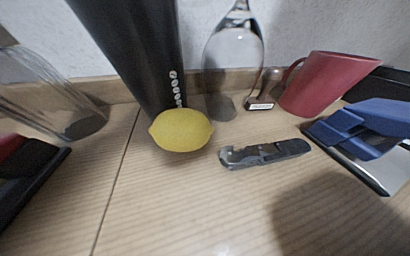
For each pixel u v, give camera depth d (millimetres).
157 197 87
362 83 201
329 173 106
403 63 348
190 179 99
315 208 84
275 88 266
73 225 71
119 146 122
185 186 94
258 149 107
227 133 144
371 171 98
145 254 63
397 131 80
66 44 130
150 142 128
